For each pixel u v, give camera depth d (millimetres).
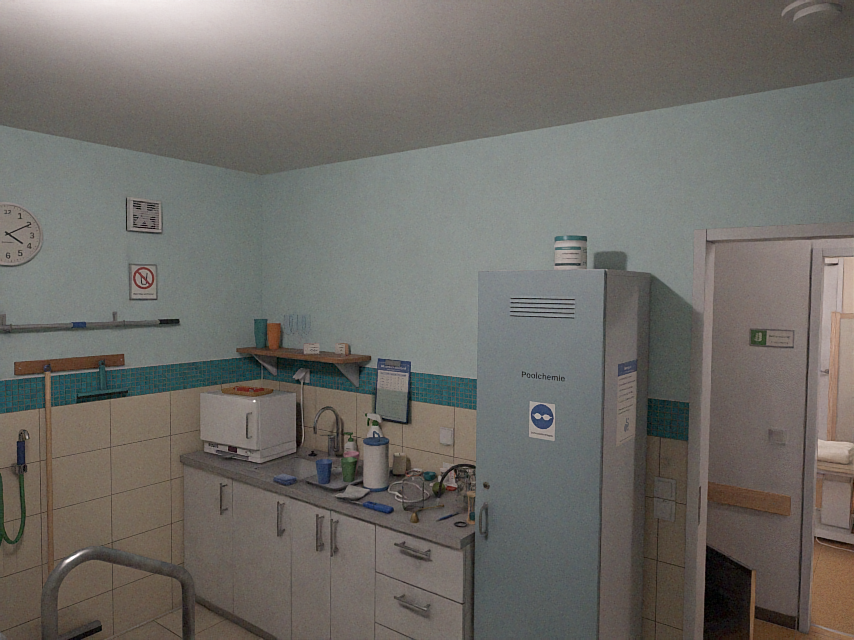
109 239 3132
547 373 2180
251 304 3842
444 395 3068
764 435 3395
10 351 2795
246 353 3825
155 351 3349
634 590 2405
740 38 1733
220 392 3512
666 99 2285
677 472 2403
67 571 1632
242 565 3189
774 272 3342
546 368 2181
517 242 2797
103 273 3114
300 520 2906
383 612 2606
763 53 1839
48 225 2903
